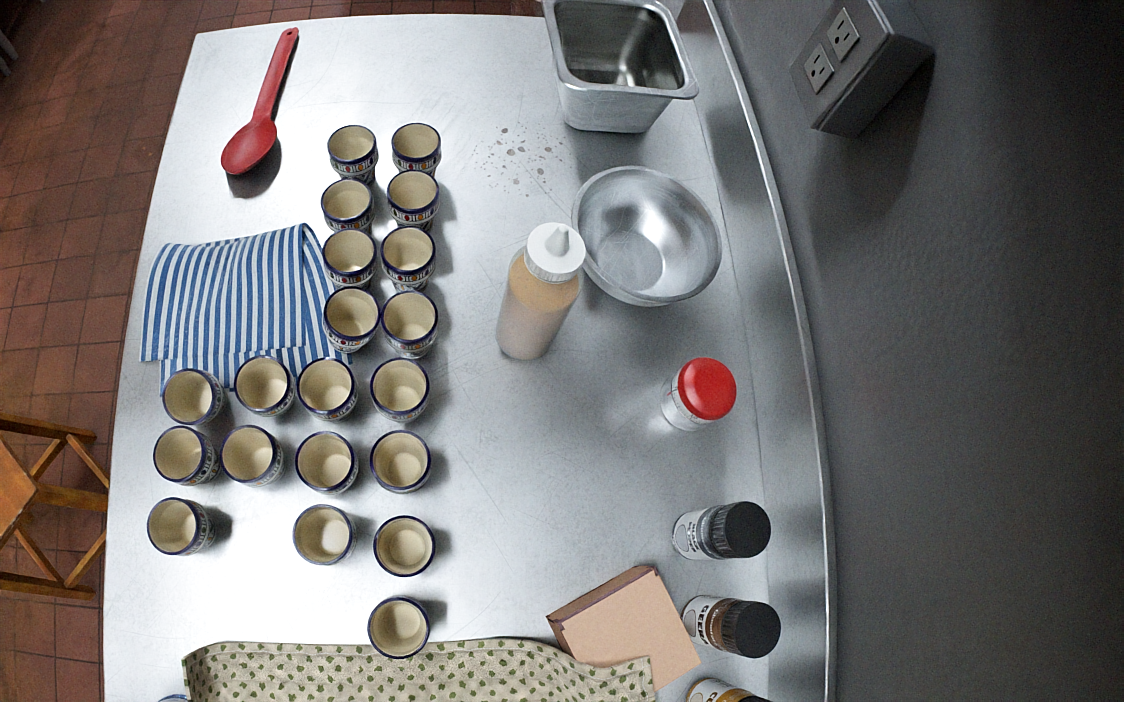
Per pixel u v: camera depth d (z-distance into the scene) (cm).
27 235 161.7
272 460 48.8
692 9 58.7
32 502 99.1
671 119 62.8
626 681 45.7
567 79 52.3
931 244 31.0
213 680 50.7
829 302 44.4
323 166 61.6
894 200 34.2
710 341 57.4
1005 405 25.8
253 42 65.9
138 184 163.6
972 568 28.3
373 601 53.1
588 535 53.9
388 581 53.4
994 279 25.8
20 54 179.5
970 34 22.7
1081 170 17.7
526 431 55.8
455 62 64.4
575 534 54.0
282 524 54.4
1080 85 16.1
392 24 66.0
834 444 44.7
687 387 50.3
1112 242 16.7
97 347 153.6
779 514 51.2
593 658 46.7
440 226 59.9
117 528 54.4
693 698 48.7
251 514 54.6
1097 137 16.1
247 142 62.2
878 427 38.7
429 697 51.0
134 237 160.0
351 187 55.0
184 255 57.5
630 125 59.8
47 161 167.3
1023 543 24.2
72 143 168.3
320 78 64.2
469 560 53.7
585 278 58.7
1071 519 20.7
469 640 51.9
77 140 168.4
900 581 35.5
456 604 53.0
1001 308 25.5
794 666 46.5
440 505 54.6
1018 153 21.9
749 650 40.7
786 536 49.7
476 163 61.4
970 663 27.4
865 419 40.3
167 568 53.7
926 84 28.0
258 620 52.8
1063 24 15.7
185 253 57.6
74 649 138.2
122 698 51.3
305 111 63.2
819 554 44.2
